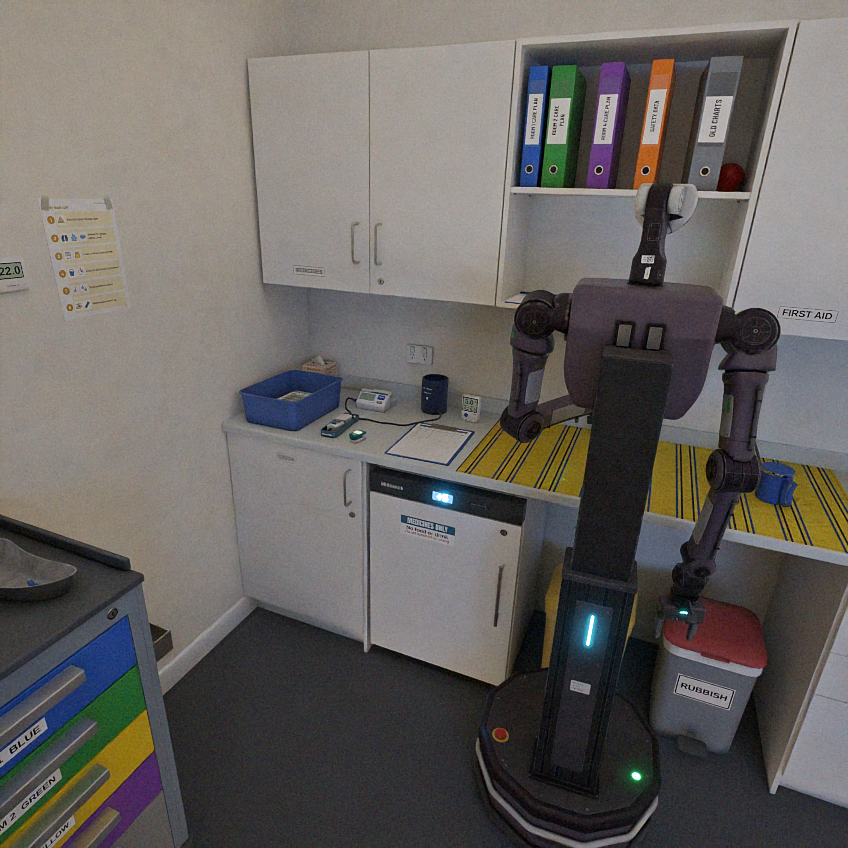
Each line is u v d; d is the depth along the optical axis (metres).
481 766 1.634
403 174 1.810
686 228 1.820
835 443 1.875
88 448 1.606
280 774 1.772
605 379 1.114
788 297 1.519
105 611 1.085
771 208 1.469
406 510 1.934
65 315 1.476
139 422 1.755
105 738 1.136
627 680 2.171
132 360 1.693
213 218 1.894
